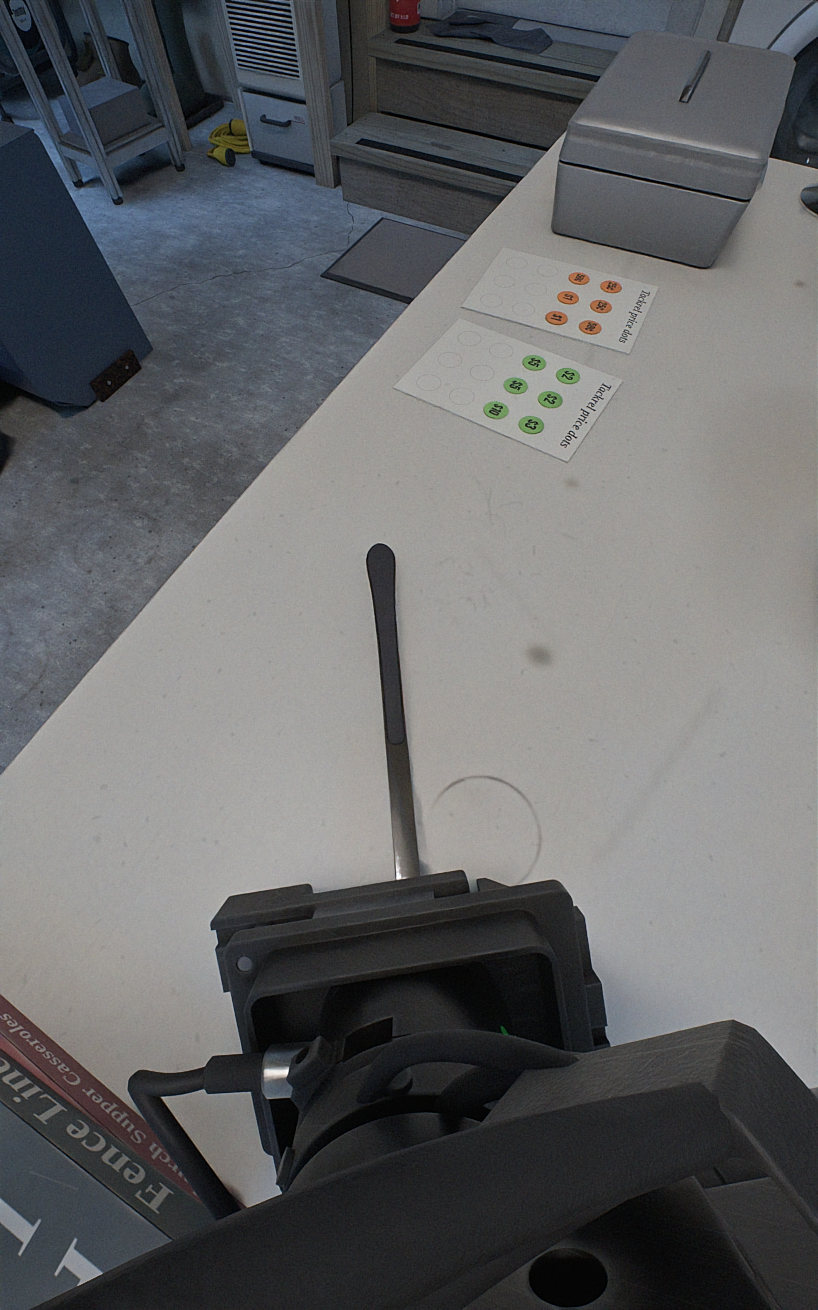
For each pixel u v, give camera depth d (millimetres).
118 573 1208
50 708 1068
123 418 1426
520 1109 55
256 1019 129
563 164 415
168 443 1383
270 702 277
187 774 261
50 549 1240
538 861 242
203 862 243
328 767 262
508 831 248
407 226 1804
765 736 266
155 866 243
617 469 344
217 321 1605
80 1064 211
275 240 1797
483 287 429
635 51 445
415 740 267
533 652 287
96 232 1839
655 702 275
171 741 268
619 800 253
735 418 364
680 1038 52
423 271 1686
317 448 354
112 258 1765
